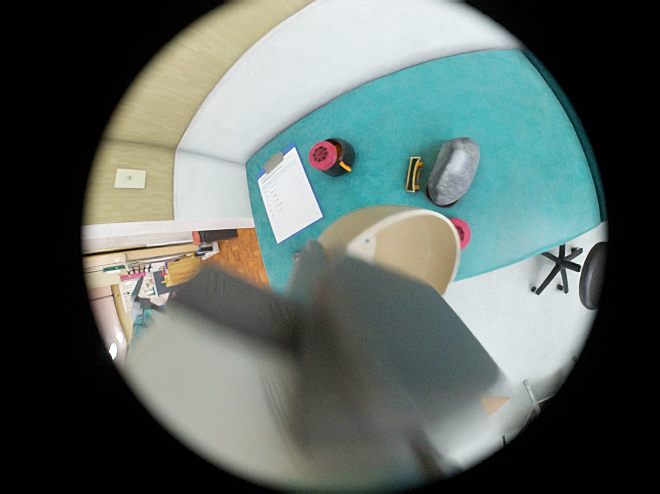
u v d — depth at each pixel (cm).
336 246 11.8
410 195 42.7
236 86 33.5
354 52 33.5
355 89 45.8
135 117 20.3
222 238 165.5
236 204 68.3
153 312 24.3
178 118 32.6
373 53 34.5
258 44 23.2
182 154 46.1
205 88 28.9
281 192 59.4
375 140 44.9
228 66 26.2
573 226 22.2
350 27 24.6
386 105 42.4
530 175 28.1
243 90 36.1
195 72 22.3
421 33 26.1
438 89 35.4
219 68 25.4
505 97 27.0
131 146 26.3
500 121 29.5
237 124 48.9
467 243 36.0
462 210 37.6
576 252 50.0
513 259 32.4
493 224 34.3
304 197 55.4
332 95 50.8
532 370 67.0
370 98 44.0
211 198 57.2
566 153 20.5
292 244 59.4
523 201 29.9
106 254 67.0
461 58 29.8
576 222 21.5
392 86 40.8
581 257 52.4
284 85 40.3
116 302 358.6
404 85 39.3
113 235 26.1
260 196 65.0
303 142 54.8
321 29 24.0
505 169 31.3
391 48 32.7
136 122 21.9
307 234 56.5
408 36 27.8
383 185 45.4
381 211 12.9
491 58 25.1
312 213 54.5
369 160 46.3
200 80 25.5
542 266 71.2
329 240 13.4
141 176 31.2
